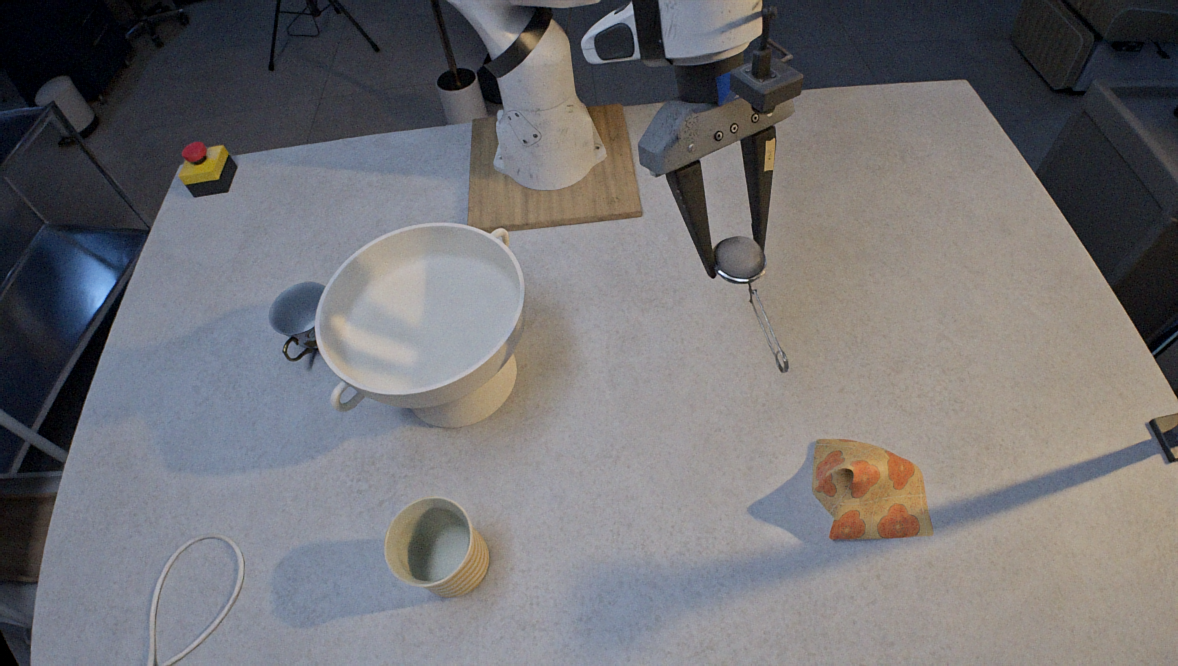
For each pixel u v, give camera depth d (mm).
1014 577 636
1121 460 705
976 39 2716
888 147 1031
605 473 719
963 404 757
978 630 608
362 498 707
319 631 622
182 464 731
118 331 851
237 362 816
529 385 787
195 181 979
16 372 1518
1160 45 2253
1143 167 997
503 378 761
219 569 657
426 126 2414
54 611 618
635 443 739
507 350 642
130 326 856
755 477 712
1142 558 636
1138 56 2297
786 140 1045
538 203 949
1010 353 797
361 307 713
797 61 2607
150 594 638
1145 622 596
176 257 931
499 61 797
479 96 2174
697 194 491
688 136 452
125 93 2691
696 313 845
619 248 915
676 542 672
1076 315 829
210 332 846
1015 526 668
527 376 795
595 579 652
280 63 2735
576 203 948
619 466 723
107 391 792
